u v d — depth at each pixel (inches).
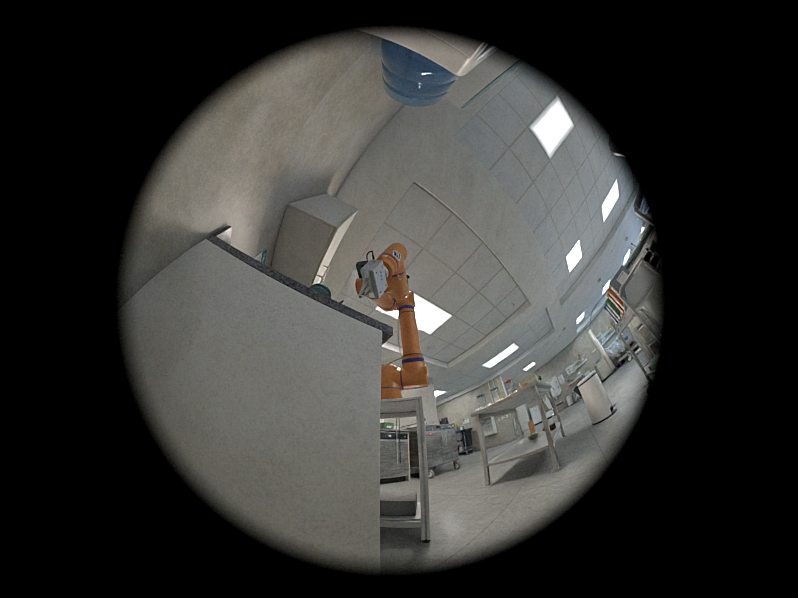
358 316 16.43
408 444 72.60
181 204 3.73
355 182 54.01
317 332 12.43
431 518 13.13
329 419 8.29
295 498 3.09
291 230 29.17
